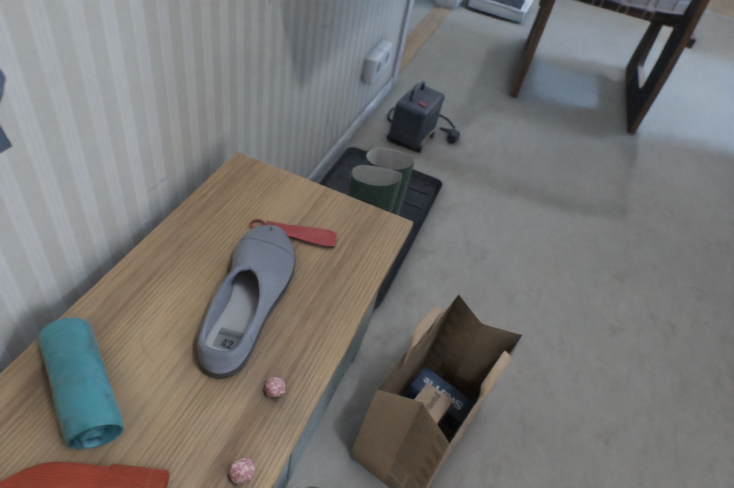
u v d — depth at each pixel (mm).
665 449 1301
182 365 766
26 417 684
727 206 2050
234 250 929
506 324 1494
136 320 805
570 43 2881
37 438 668
